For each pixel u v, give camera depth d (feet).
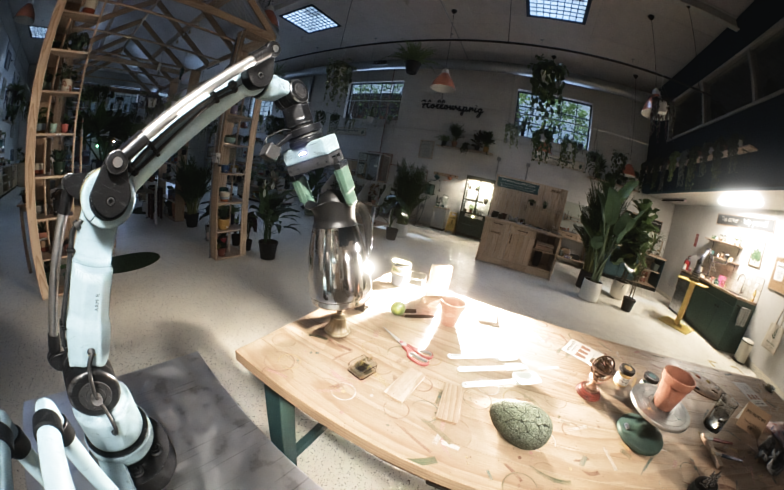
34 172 3.068
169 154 0.845
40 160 3.791
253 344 2.124
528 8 11.820
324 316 2.852
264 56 0.941
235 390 4.066
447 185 25.452
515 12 12.750
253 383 4.371
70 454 0.233
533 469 1.207
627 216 9.696
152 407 1.204
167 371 1.558
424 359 2.333
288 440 2.335
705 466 0.681
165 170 14.612
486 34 16.679
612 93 15.481
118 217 0.689
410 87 25.554
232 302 6.955
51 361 0.544
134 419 0.764
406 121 26.374
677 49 7.922
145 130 0.645
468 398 1.910
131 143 0.610
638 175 16.169
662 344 7.308
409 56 11.356
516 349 2.699
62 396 0.842
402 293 3.815
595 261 11.359
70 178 0.593
